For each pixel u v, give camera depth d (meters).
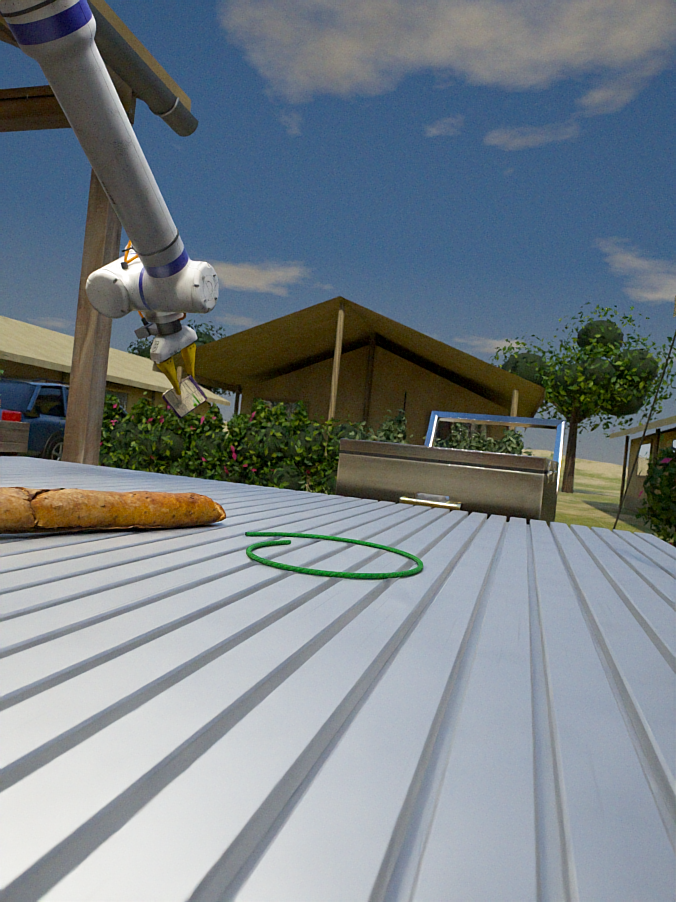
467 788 0.216
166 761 0.216
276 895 0.155
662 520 3.222
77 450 2.159
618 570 0.744
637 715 0.304
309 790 0.205
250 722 0.250
